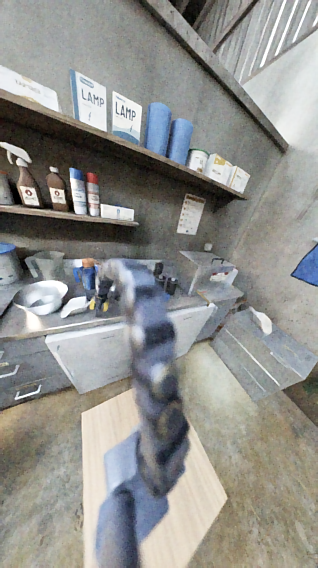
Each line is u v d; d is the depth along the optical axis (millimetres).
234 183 921
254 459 840
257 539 596
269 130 934
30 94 396
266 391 1047
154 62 552
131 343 160
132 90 578
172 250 1269
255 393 1135
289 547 589
